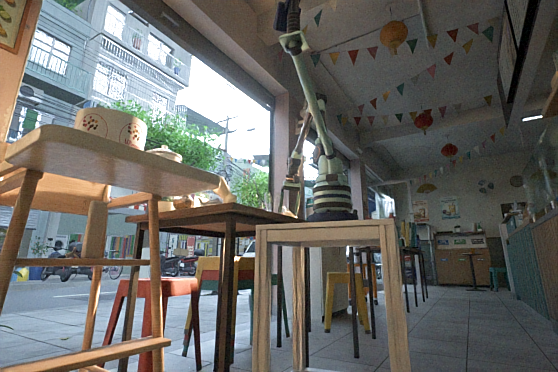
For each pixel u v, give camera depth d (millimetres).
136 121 784
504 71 3538
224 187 1292
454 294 5300
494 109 5187
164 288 1445
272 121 3847
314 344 2022
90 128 719
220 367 891
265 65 3347
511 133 6373
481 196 7601
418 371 1517
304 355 1162
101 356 704
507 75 3410
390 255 808
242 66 3264
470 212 7644
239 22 3015
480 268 6897
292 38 740
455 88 4736
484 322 2779
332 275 2500
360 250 3789
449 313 3281
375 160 7341
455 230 7540
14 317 3034
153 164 724
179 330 2446
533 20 2443
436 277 7700
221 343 909
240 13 3053
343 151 5737
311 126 4691
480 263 6919
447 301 4320
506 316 3096
